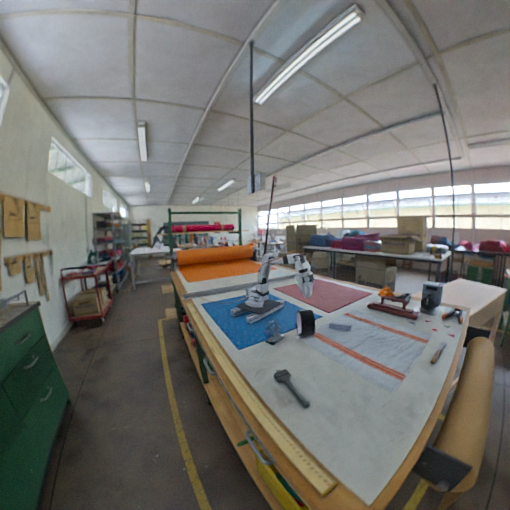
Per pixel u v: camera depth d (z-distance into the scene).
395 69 1.344
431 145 2.884
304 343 0.625
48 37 0.532
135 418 0.952
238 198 9.933
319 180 6.442
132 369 1.472
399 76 1.428
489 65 0.809
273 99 2.105
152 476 0.584
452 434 0.216
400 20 0.773
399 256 2.168
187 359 1.749
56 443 0.532
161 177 5.102
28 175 1.189
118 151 2.967
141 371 1.469
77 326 2.061
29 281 1.206
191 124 2.560
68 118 1.594
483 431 0.186
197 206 11.257
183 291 1.230
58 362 1.265
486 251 2.371
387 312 0.783
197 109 2.193
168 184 5.980
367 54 1.237
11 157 0.877
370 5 0.734
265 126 2.820
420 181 4.891
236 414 0.924
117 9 0.614
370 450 0.227
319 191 8.441
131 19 0.736
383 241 2.420
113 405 1.009
